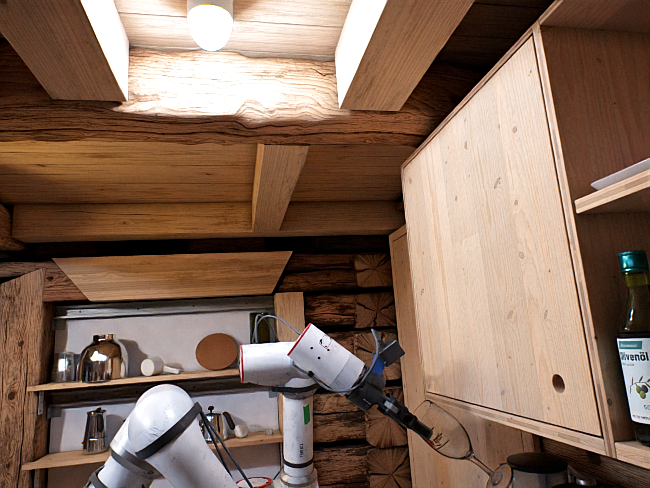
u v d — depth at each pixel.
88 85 0.857
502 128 0.796
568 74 0.686
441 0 0.691
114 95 0.896
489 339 0.855
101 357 1.878
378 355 0.914
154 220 2.001
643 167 0.542
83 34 0.719
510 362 0.791
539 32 0.695
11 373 1.860
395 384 2.213
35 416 1.843
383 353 0.909
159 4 0.854
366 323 2.174
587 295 0.615
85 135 1.031
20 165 1.532
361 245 2.309
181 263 2.066
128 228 1.974
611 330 0.610
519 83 0.746
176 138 1.061
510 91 0.771
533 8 0.933
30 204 1.922
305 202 2.145
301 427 1.372
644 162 0.537
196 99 0.960
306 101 1.015
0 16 0.669
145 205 2.008
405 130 1.108
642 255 0.581
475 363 0.908
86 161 1.537
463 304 0.949
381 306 2.205
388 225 2.196
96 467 1.968
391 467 2.058
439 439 0.885
